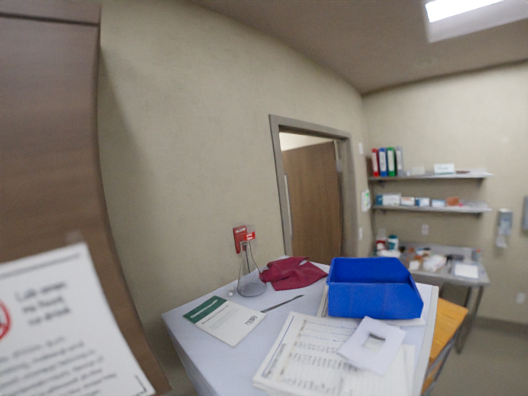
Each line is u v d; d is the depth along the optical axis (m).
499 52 0.768
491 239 1.248
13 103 0.121
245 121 0.864
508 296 1.108
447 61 1.071
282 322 0.477
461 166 1.400
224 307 0.563
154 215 0.613
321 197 1.939
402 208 1.726
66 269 0.173
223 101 0.780
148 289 0.591
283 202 1.032
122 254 0.537
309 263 0.773
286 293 0.613
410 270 1.533
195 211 0.718
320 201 1.956
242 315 0.518
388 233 2.106
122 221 0.540
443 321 0.770
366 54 1.179
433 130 1.536
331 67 1.418
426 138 1.608
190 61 0.660
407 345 0.306
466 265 1.299
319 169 1.894
